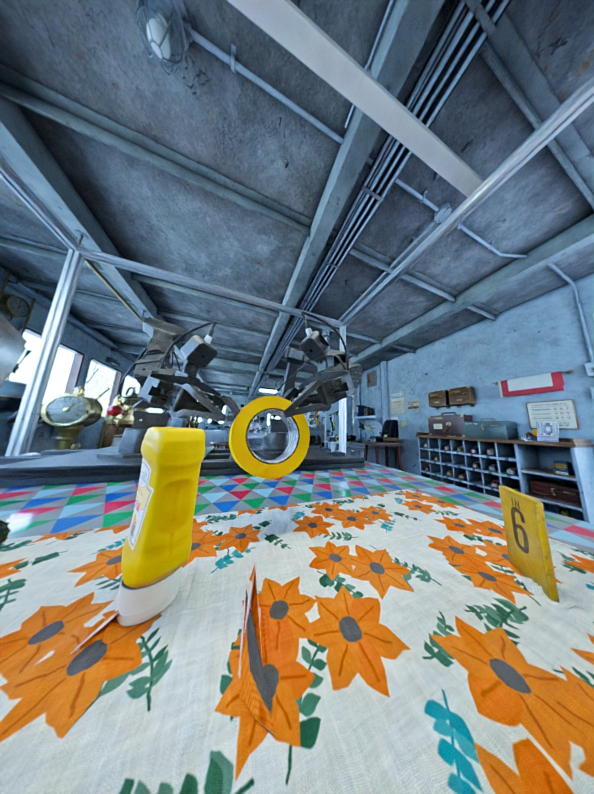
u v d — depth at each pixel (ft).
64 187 3.280
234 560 0.646
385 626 0.447
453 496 1.394
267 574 0.590
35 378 2.053
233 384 19.656
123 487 1.319
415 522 0.966
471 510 1.144
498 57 2.102
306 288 5.745
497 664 0.381
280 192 3.415
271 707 0.309
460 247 4.298
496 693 0.339
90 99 2.500
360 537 0.813
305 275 4.690
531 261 4.287
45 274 5.582
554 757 0.273
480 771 0.260
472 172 1.569
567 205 3.445
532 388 5.495
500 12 1.730
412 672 0.364
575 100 1.172
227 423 25.494
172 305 6.829
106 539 0.733
